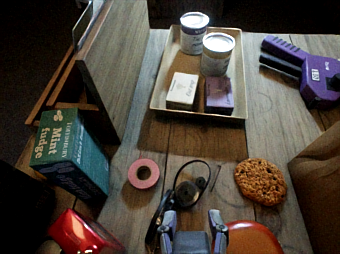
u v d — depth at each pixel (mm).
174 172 365
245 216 321
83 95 388
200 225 316
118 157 383
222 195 340
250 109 439
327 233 266
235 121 404
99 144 332
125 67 388
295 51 493
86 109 314
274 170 352
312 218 294
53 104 316
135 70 464
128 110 431
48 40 2164
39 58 2000
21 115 1611
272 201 324
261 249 251
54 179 253
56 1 2633
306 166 309
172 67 515
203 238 128
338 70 450
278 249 253
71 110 256
